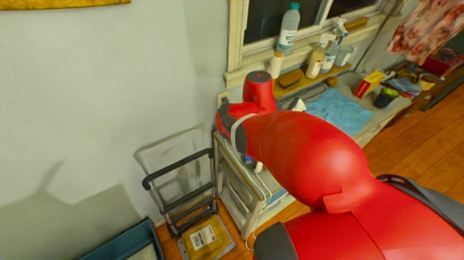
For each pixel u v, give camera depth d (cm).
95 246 130.3
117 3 52.9
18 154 67.2
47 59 54.7
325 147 19.8
